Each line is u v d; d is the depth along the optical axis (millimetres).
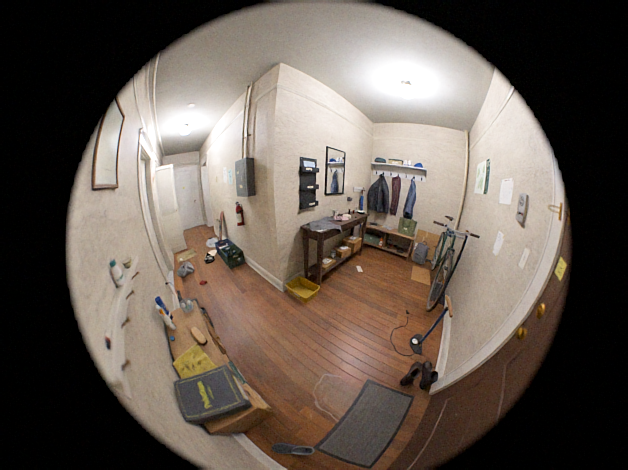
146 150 812
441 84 558
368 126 2257
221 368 460
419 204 2458
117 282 248
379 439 359
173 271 1939
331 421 558
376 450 269
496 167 613
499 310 411
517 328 187
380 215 3082
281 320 1430
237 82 883
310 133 1393
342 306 1642
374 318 1464
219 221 2585
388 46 332
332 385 839
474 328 620
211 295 1622
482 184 1016
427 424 305
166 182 1933
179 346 562
